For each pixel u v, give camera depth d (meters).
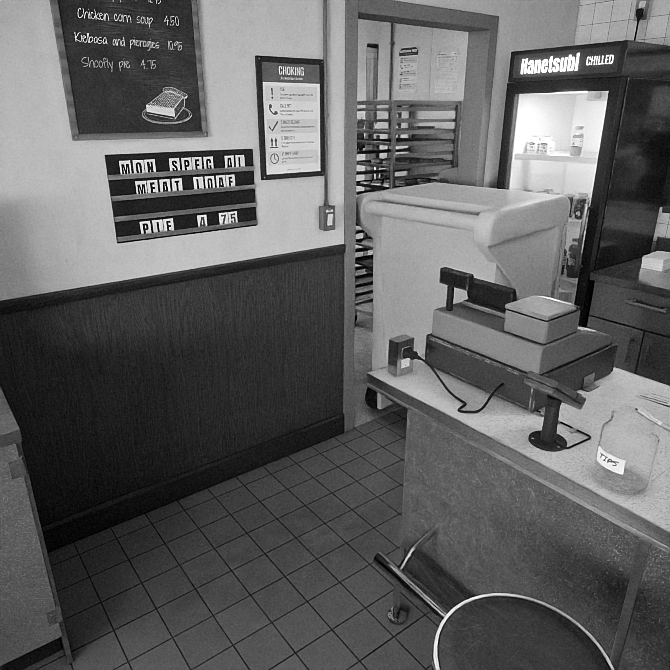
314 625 1.978
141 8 1.937
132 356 2.297
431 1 2.683
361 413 3.378
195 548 2.331
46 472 2.221
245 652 1.879
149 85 2.024
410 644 1.906
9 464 1.518
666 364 2.735
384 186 4.048
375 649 1.889
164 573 2.204
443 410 1.554
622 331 2.874
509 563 1.729
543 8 3.163
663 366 2.748
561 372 1.563
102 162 2.016
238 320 2.552
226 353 2.564
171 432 2.511
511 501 1.666
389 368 1.774
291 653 1.875
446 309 1.758
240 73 2.225
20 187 1.885
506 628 1.188
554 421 1.365
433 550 2.017
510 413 1.537
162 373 2.400
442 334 1.762
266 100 2.311
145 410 2.402
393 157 3.917
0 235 1.891
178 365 2.435
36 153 1.884
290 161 2.461
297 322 2.759
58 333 2.095
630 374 1.765
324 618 2.005
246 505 2.586
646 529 1.137
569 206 2.708
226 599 2.085
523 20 3.095
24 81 1.806
